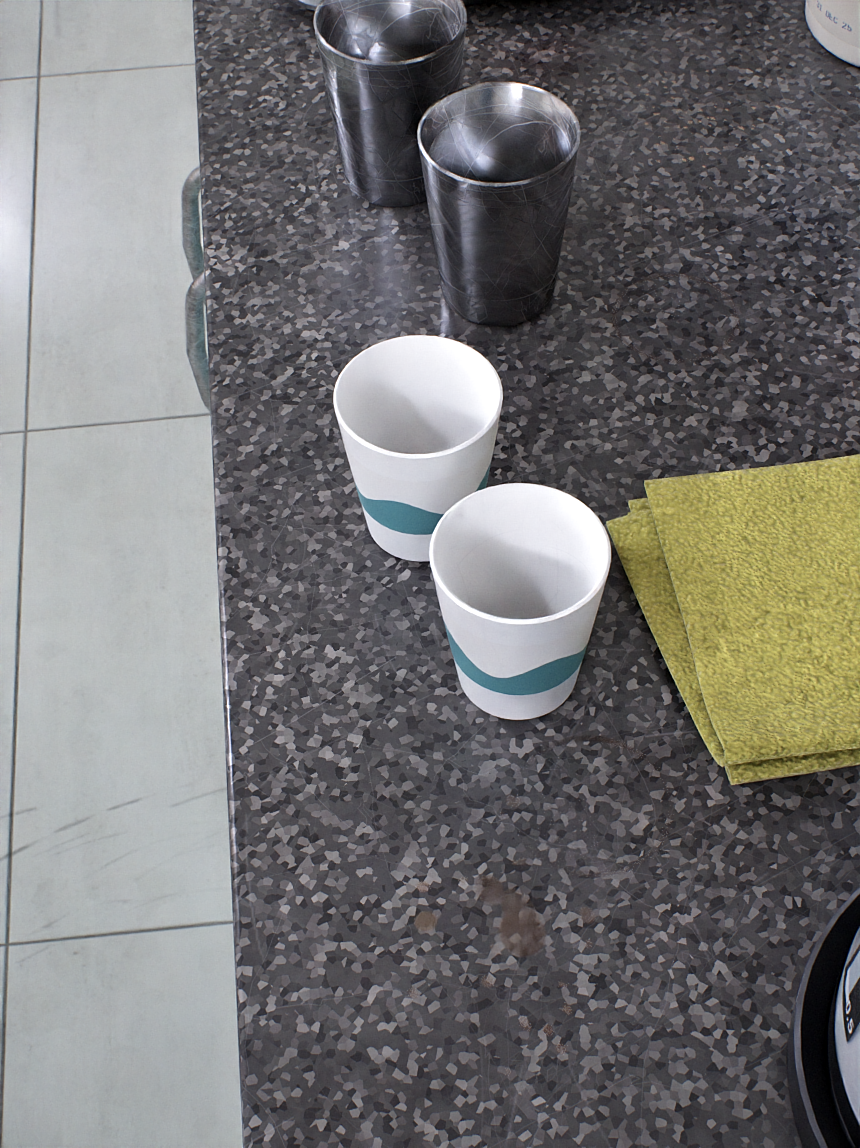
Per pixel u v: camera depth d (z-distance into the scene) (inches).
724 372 35.14
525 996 27.63
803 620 30.99
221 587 32.42
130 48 96.11
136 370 82.21
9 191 89.66
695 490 32.71
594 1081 26.80
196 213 46.93
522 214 33.51
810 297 36.27
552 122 34.60
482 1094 26.73
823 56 40.75
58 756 70.19
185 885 66.74
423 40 37.54
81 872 67.18
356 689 31.03
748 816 29.36
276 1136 26.45
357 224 37.91
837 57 40.71
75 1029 63.54
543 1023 27.36
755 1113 26.45
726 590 31.41
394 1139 26.37
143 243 87.17
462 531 29.61
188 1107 61.75
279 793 29.86
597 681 30.98
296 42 41.58
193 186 46.20
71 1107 61.87
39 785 69.44
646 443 34.12
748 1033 27.18
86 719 71.16
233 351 35.84
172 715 71.16
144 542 76.32
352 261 37.26
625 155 38.96
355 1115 26.60
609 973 27.81
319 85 40.64
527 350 35.63
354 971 27.95
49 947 65.42
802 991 26.59
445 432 32.74
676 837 29.17
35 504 77.71
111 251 86.90
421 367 31.88
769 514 32.37
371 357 31.42
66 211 88.67
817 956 26.90
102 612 74.22
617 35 41.40
